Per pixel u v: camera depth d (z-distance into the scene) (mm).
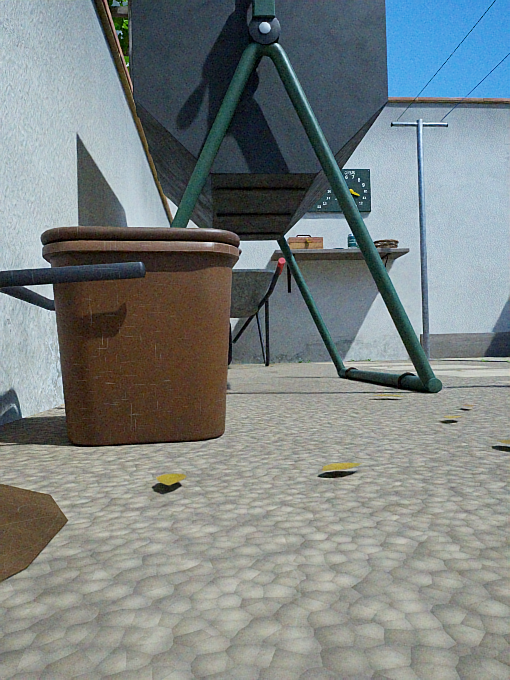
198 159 942
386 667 135
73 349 473
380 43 1018
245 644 147
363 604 168
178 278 481
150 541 230
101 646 148
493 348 4065
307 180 1040
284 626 156
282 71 952
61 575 197
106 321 472
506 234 4158
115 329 474
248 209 1239
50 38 900
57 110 931
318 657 140
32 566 206
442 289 4111
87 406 474
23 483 344
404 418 618
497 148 4167
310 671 134
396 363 3033
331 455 410
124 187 1638
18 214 730
